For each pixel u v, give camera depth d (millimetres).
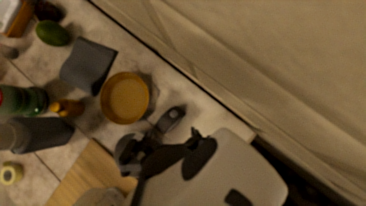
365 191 213
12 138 345
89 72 465
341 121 99
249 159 97
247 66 121
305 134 164
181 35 160
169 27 164
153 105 441
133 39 464
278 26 62
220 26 92
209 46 134
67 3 511
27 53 529
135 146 235
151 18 196
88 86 443
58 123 453
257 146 1178
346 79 62
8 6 521
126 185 431
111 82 451
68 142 483
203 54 165
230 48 118
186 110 423
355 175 174
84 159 459
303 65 72
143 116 453
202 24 107
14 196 506
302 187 1116
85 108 479
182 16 127
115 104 457
